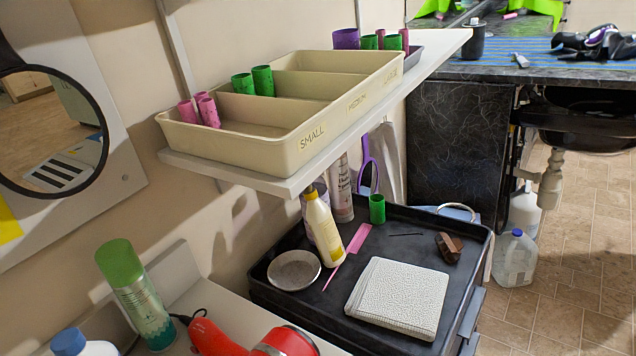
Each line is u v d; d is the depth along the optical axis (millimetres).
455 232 805
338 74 612
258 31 717
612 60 1151
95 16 479
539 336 1415
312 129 465
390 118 1317
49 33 429
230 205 747
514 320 1485
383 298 666
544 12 1748
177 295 657
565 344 1376
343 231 861
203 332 548
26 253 453
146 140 570
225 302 637
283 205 894
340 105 509
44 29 424
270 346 456
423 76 722
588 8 2351
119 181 531
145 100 557
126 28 514
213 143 493
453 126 1340
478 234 778
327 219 725
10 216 432
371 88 576
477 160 1353
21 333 480
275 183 445
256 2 699
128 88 532
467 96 1258
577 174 2227
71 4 455
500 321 1490
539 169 2325
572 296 1540
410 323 615
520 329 1450
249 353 495
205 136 494
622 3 2251
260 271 778
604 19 2335
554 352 1357
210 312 623
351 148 1121
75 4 458
